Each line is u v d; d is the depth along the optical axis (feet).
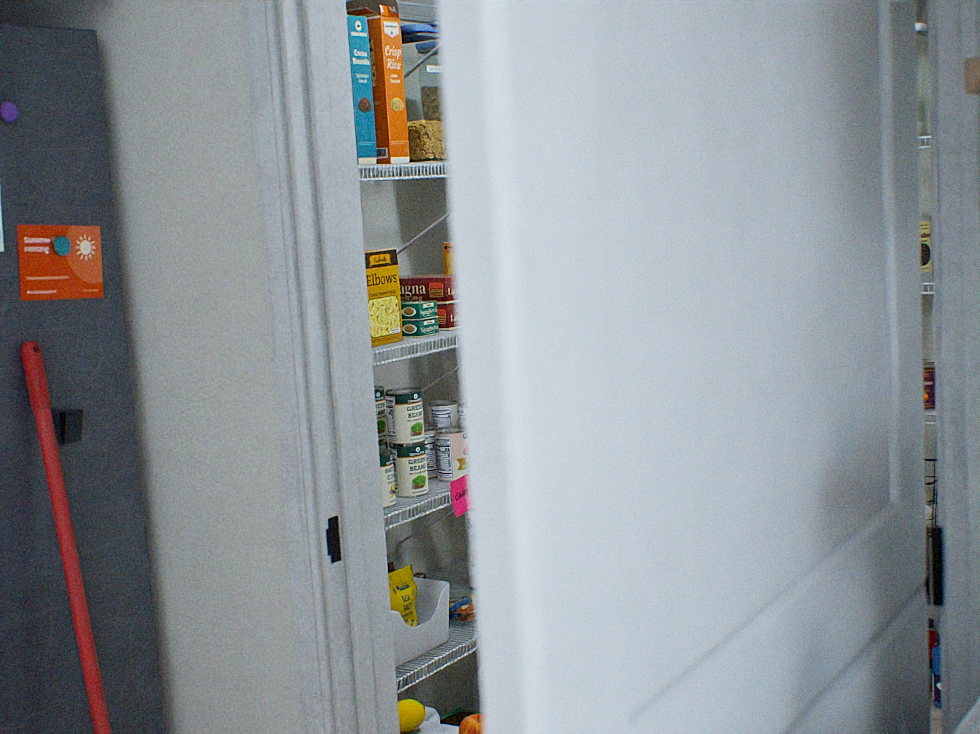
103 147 6.947
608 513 2.823
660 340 3.094
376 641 7.128
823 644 4.046
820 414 4.074
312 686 6.897
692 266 3.242
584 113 2.703
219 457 7.098
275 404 6.830
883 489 4.664
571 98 2.656
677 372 3.178
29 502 6.618
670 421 3.149
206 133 6.818
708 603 3.361
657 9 3.051
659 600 3.114
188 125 6.876
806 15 3.906
